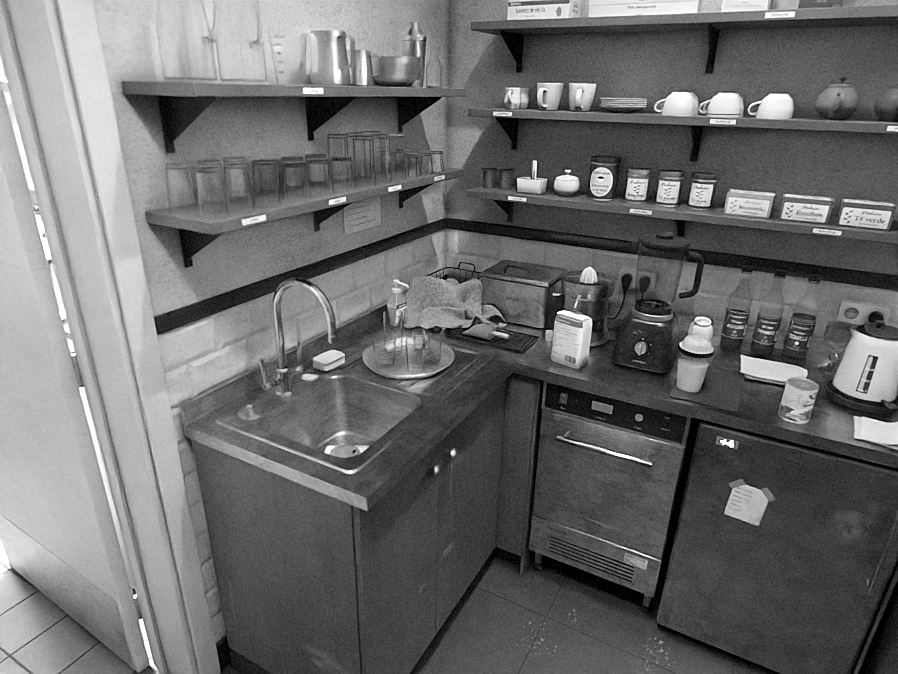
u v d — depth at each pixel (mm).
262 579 1601
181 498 1571
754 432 1609
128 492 1567
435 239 2516
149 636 1826
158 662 1829
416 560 1632
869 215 1663
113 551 1675
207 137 1430
